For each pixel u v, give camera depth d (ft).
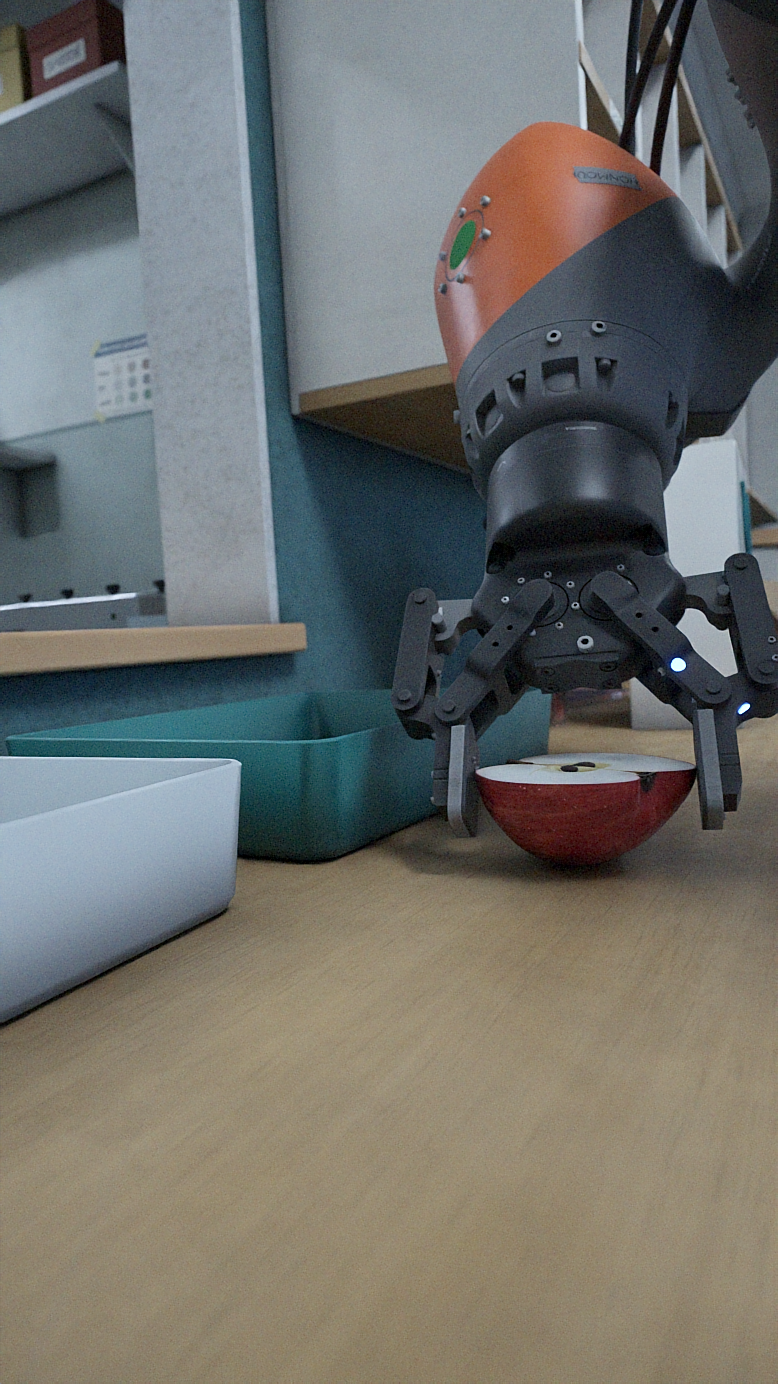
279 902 1.026
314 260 2.490
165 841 0.879
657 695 1.168
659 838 1.220
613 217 1.341
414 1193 0.481
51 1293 0.422
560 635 1.157
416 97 2.315
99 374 6.326
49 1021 0.732
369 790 1.248
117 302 6.201
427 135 2.310
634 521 1.166
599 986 0.738
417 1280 0.416
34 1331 0.399
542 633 1.166
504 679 1.173
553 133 1.433
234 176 2.378
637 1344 0.372
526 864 1.127
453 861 1.162
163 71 2.454
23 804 1.154
